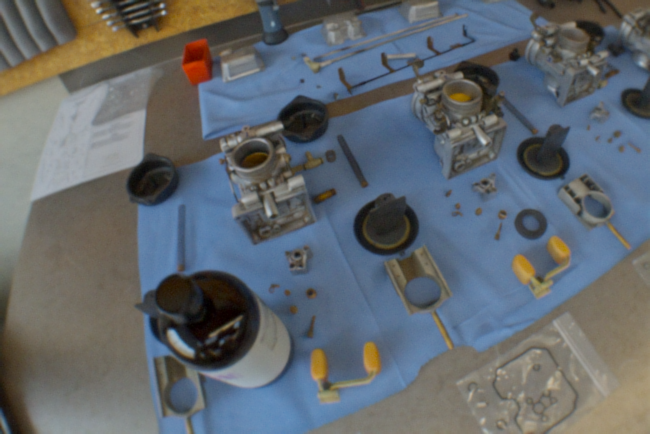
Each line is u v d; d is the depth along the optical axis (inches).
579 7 29.65
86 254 14.25
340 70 22.89
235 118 21.15
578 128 18.73
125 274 13.62
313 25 29.28
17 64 20.78
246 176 13.58
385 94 22.12
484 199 15.78
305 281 13.58
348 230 15.31
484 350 10.97
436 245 14.44
